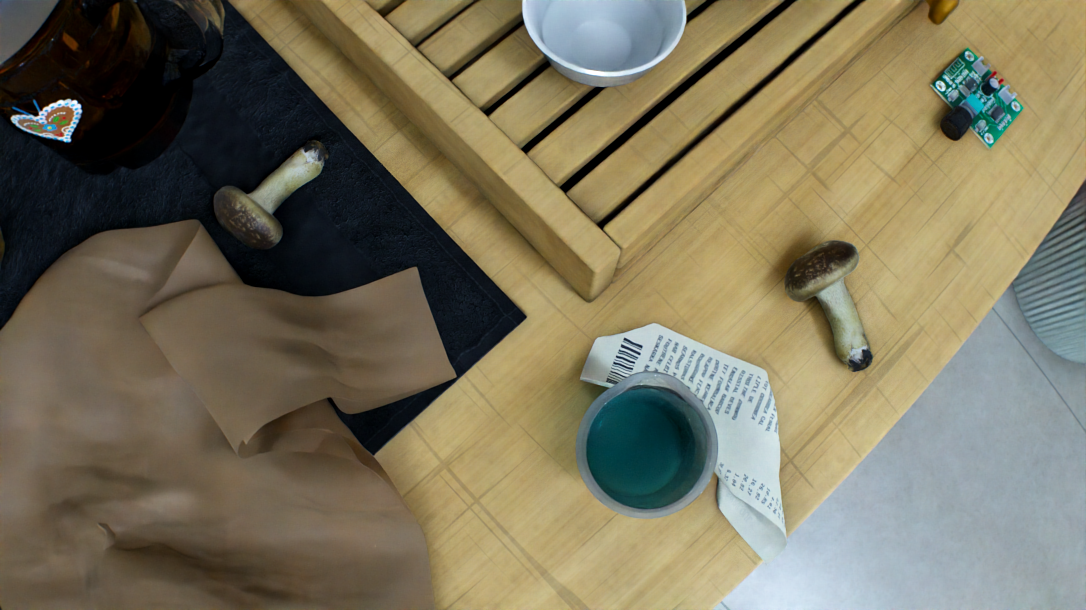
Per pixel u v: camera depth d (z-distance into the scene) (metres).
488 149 0.312
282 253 0.366
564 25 0.317
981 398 1.063
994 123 0.373
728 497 0.344
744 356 0.359
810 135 0.376
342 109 0.382
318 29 0.390
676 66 0.323
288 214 0.369
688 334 0.361
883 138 0.375
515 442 0.355
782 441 0.353
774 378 0.357
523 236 0.370
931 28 0.386
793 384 0.357
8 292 0.367
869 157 0.374
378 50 0.320
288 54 0.388
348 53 0.372
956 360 1.073
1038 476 1.041
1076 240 0.890
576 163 0.316
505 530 0.349
